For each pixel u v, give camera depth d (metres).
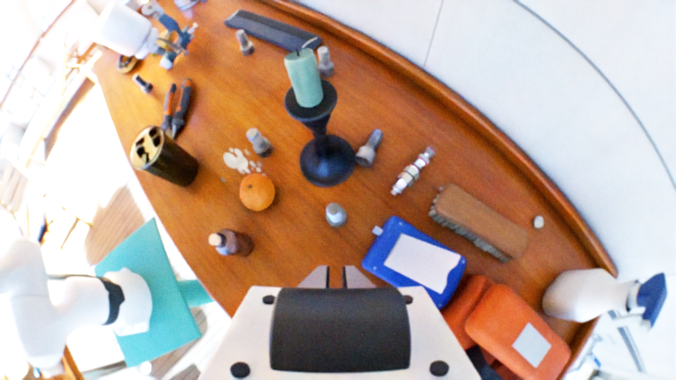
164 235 1.377
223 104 0.486
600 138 0.222
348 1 0.410
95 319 0.348
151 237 0.569
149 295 0.526
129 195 1.473
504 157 0.412
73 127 1.782
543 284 0.350
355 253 0.394
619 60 0.127
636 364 0.288
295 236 0.408
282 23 0.516
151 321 0.514
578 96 0.218
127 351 0.493
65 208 1.222
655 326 0.204
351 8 0.423
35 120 1.502
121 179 1.513
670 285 0.156
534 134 0.335
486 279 0.313
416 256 0.327
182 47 0.515
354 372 0.062
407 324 0.067
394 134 0.438
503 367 0.276
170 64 0.519
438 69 0.405
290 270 0.395
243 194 0.382
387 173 0.422
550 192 0.362
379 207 0.409
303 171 0.427
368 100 0.459
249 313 0.090
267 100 0.477
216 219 0.425
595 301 0.221
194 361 1.176
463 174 0.411
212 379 0.055
